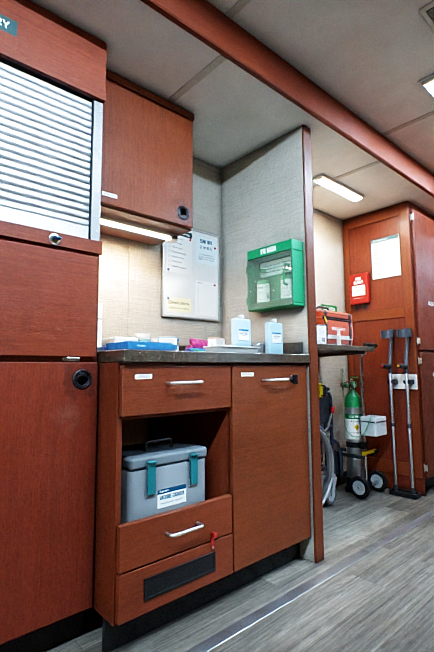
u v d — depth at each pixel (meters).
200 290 2.263
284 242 1.942
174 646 1.273
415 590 1.583
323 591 1.581
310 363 1.899
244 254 2.266
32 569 1.190
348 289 3.247
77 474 1.299
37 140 1.333
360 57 1.788
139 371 1.317
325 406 2.614
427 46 1.729
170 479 1.430
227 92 1.783
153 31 1.458
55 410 1.270
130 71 1.653
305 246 1.960
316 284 3.025
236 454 1.567
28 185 1.302
